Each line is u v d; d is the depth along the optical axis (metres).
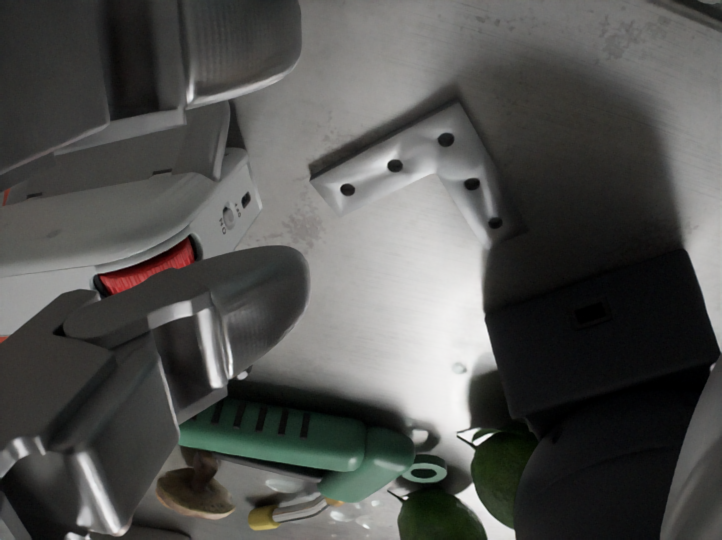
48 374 0.074
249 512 0.396
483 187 0.185
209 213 0.139
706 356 0.167
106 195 0.139
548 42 0.152
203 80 0.079
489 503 0.268
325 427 0.283
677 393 0.169
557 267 0.215
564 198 0.191
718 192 0.184
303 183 0.193
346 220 0.204
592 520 0.144
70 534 0.075
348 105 0.171
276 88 0.167
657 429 0.152
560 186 0.188
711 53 0.149
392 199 0.196
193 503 0.311
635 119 0.167
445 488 0.360
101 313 0.088
